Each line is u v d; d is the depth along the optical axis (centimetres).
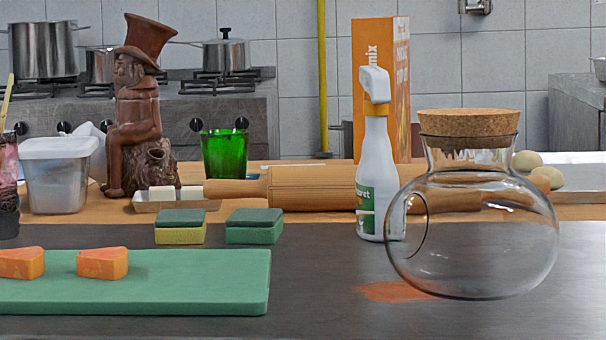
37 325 125.3
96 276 137.7
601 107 315.3
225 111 337.9
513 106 398.3
